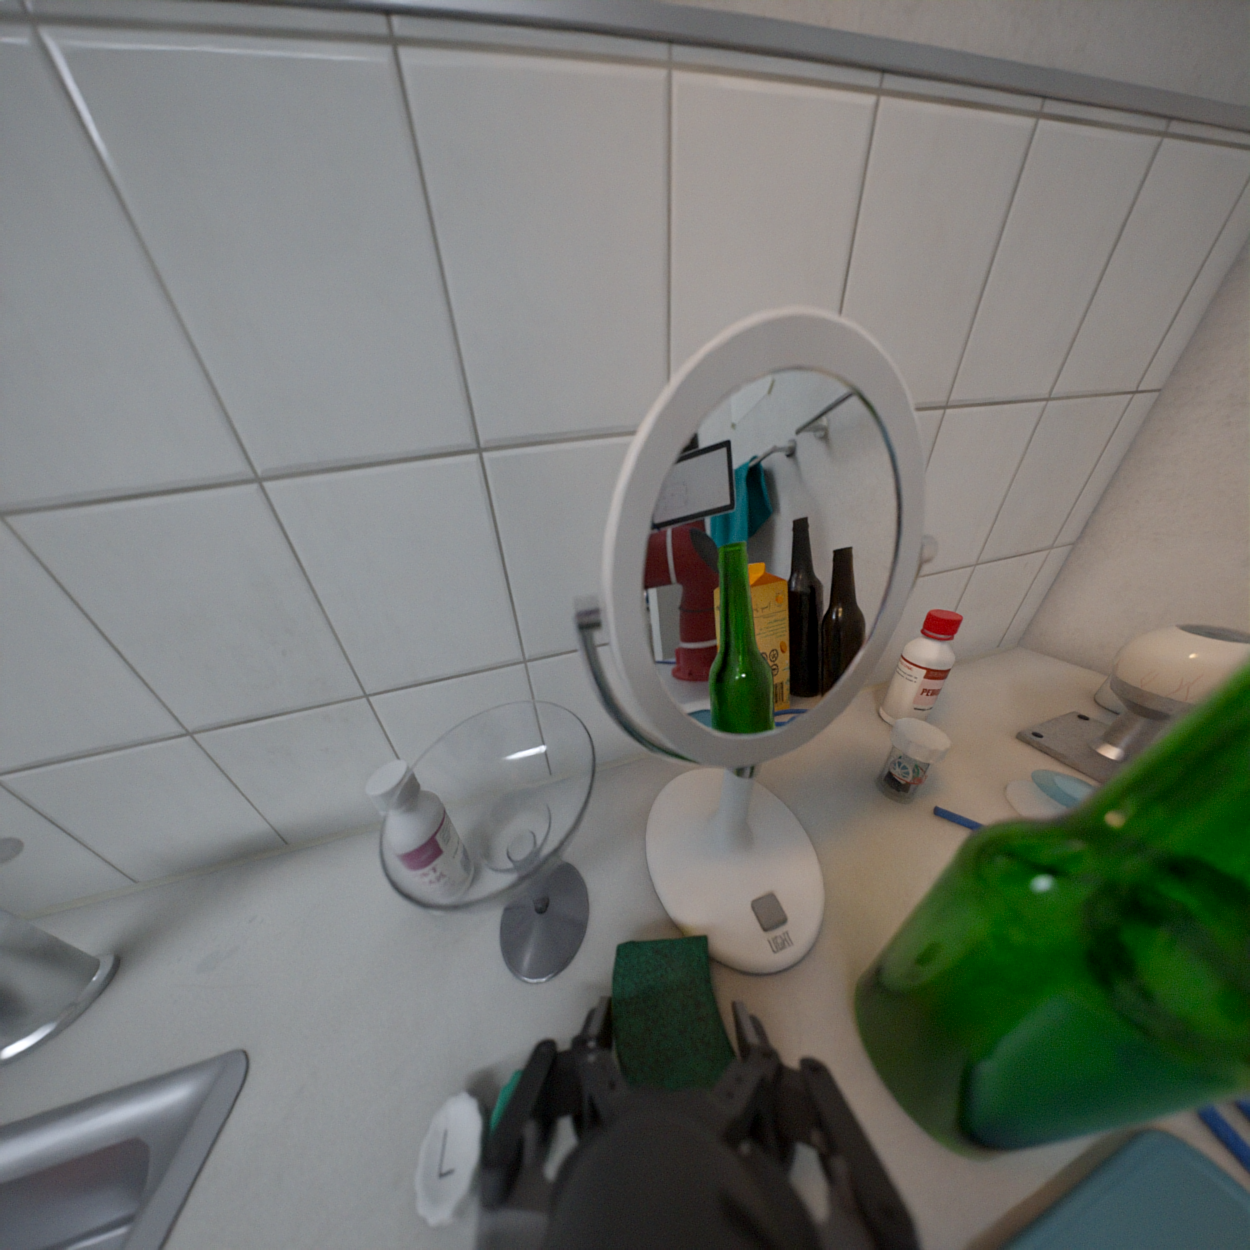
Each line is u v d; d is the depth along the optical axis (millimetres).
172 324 146
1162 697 232
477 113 142
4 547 164
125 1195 183
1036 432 293
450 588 230
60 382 145
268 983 206
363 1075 167
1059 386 277
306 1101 161
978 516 320
